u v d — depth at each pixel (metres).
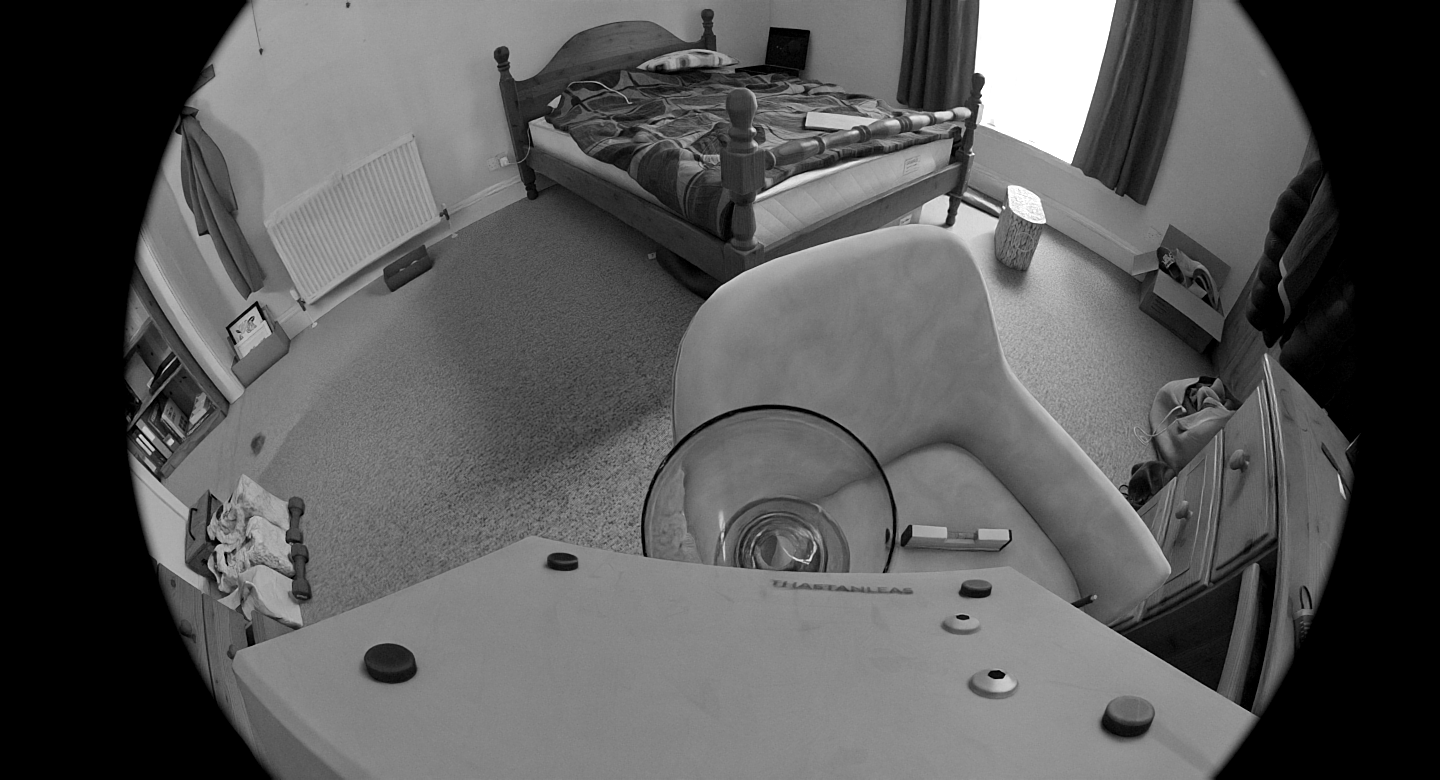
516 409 1.369
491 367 1.504
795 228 1.387
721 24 2.690
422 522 1.069
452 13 1.499
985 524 0.583
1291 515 0.238
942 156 1.819
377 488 1.132
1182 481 0.661
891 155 1.528
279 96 1.033
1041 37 1.580
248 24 0.628
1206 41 0.851
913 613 0.061
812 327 0.482
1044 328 1.604
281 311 1.620
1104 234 1.995
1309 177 0.383
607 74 2.048
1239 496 0.400
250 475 1.088
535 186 2.458
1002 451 0.626
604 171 1.728
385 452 1.232
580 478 1.200
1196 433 0.940
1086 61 1.463
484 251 2.103
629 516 1.124
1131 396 1.336
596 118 1.863
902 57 2.279
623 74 2.062
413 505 1.104
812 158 1.334
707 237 1.319
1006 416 0.616
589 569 0.074
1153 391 1.347
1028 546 0.550
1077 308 1.706
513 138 2.160
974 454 0.678
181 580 0.336
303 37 0.948
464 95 1.876
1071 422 1.275
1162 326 1.639
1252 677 0.182
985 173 2.447
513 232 2.219
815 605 0.067
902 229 0.516
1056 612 0.053
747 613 0.063
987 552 0.551
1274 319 0.645
